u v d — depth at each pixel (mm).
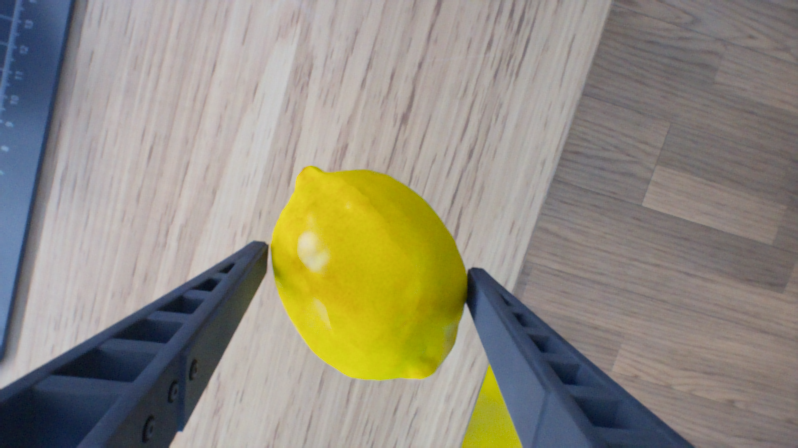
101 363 80
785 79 1082
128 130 206
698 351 1166
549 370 94
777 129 1096
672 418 1189
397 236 130
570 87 204
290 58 202
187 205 210
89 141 206
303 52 202
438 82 204
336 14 200
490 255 214
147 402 70
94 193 209
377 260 127
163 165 208
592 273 1139
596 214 1120
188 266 214
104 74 202
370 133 206
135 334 89
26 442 68
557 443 82
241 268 124
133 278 214
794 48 1073
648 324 1156
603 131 1095
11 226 207
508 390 105
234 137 206
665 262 1136
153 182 209
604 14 200
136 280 214
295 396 222
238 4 199
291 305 136
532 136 207
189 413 88
